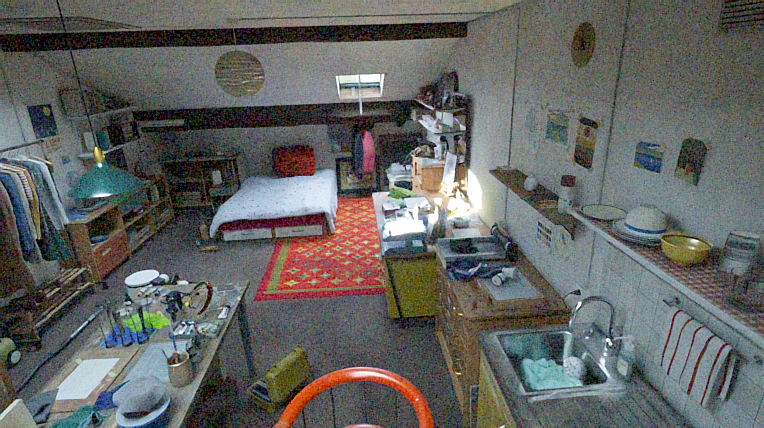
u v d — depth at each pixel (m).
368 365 3.018
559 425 1.446
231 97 5.444
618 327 1.804
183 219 6.086
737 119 1.195
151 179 5.577
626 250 1.388
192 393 1.831
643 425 1.432
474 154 3.904
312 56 4.408
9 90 3.692
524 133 2.712
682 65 1.384
